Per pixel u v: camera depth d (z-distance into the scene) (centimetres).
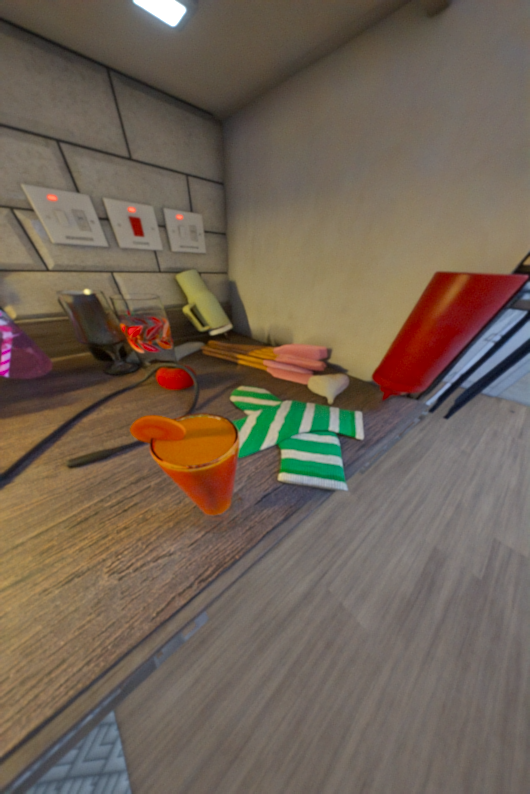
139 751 48.6
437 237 27.2
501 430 153.7
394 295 33.6
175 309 56.3
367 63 24.6
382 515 97.3
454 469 121.6
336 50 25.8
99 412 31.7
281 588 74.0
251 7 22.0
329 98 28.2
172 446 10.2
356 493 106.2
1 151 29.3
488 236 24.2
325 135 30.3
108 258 42.7
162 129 36.4
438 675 59.5
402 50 22.5
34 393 35.2
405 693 56.8
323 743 50.4
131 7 22.5
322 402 36.6
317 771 47.6
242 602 70.6
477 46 19.5
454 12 19.6
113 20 23.8
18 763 9.9
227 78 30.7
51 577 15.4
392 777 47.4
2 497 20.3
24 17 24.0
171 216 43.7
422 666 60.8
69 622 13.6
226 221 51.0
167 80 31.6
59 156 32.4
